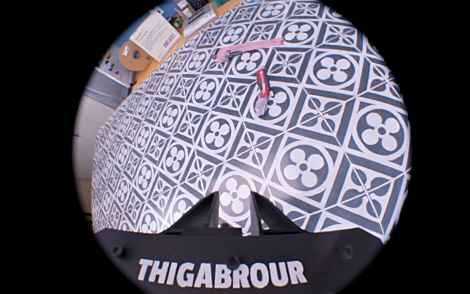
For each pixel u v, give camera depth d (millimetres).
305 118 345
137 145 636
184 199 442
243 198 363
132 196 566
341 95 320
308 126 338
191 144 485
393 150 251
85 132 1079
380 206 241
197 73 570
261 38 472
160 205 481
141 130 651
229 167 402
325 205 285
